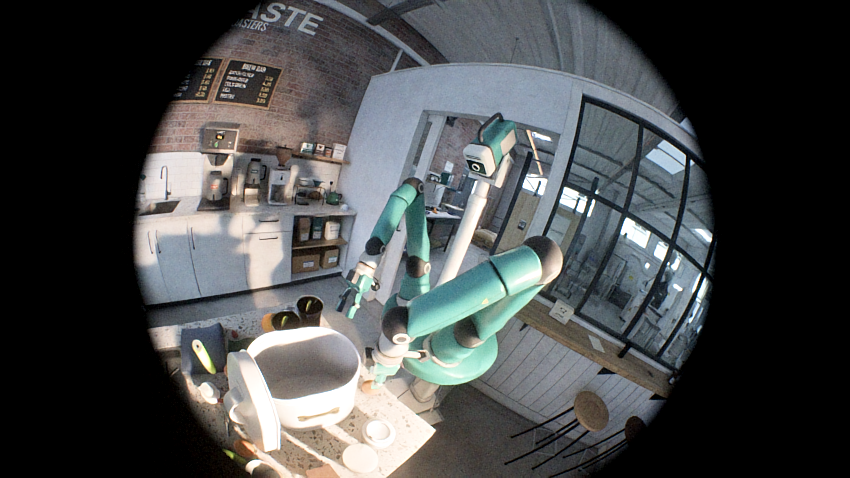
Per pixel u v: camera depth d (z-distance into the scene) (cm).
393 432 33.9
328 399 26.6
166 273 63.2
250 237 131.1
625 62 72.6
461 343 53.6
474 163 53.1
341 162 209.9
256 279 147.6
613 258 500.9
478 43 187.6
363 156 206.6
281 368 36.8
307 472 14.5
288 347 36.5
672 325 189.7
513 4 87.7
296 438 24.4
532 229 115.5
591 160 409.5
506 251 32.3
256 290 156.1
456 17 139.6
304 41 109.9
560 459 65.4
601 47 79.7
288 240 164.4
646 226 70.2
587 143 336.8
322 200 218.8
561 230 207.6
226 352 33.7
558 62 152.1
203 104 69.7
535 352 115.5
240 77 85.5
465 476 63.6
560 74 84.9
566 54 130.3
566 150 96.1
